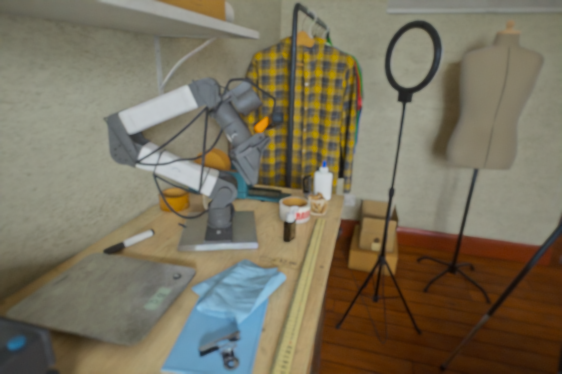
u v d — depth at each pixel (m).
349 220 2.678
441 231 2.520
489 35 2.056
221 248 0.850
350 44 2.274
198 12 0.744
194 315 0.626
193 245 0.838
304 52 1.507
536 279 2.223
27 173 0.693
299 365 0.531
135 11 0.542
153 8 0.564
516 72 1.646
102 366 0.519
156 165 0.821
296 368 0.525
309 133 1.590
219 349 0.532
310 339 0.582
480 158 1.803
